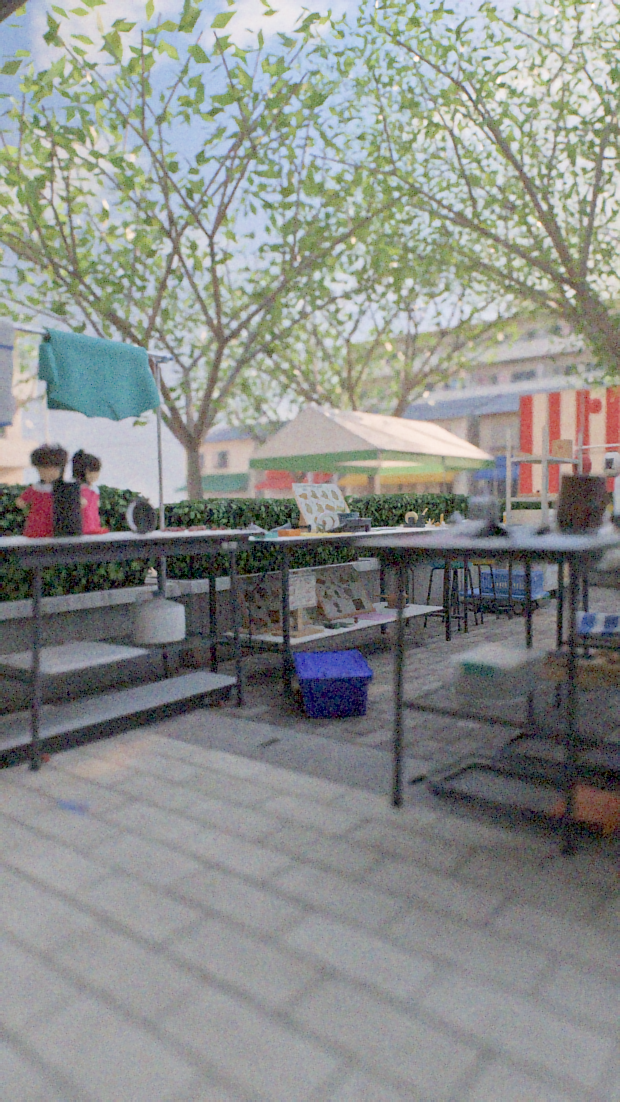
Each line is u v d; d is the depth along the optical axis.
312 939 1.423
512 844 1.807
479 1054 1.124
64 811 2.054
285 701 3.180
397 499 5.542
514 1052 1.128
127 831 1.919
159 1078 1.088
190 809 2.049
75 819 1.999
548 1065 1.102
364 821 1.955
